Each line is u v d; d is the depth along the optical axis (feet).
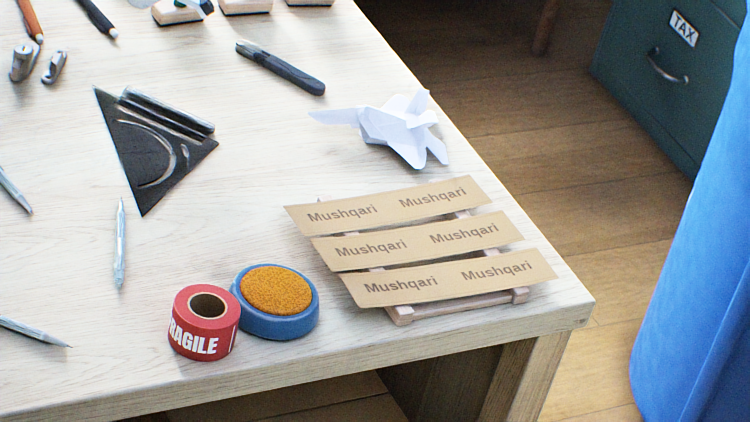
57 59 5.860
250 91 6.065
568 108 12.080
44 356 4.842
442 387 6.465
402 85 6.320
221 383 4.995
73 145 5.599
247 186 5.649
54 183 5.430
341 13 6.605
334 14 6.587
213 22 6.349
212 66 6.129
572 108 12.093
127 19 6.235
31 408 4.682
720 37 11.220
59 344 4.871
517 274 5.536
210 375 4.950
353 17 6.602
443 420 6.497
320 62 6.309
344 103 6.143
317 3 6.577
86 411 4.793
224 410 6.115
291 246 5.469
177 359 4.962
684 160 11.776
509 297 5.494
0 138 5.538
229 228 5.464
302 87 6.140
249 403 6.172
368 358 5.248
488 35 12.579
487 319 5.424
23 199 5.298
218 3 6.418
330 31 6.487
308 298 5.162
